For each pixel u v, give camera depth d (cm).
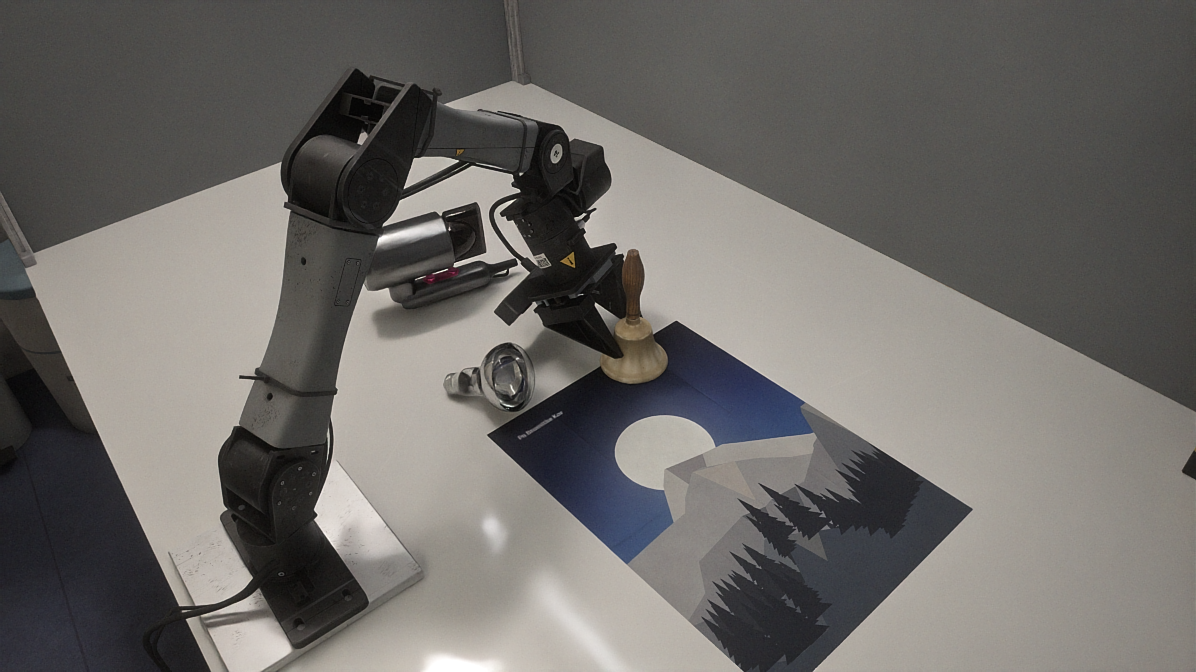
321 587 75.9
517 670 71.2
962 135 99.1
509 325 99.5
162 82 128.2
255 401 70.8
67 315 114.4
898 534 80.2
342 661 72.4
